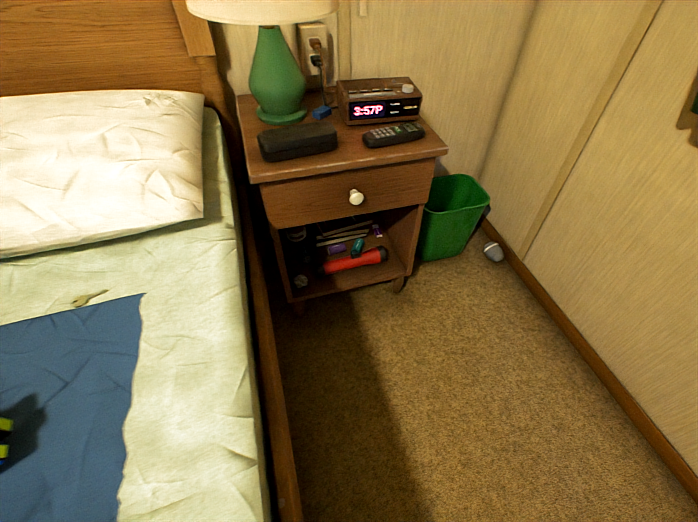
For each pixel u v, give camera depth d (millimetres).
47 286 547
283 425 649
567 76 980
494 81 1174
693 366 819
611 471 917
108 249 605
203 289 529
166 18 766
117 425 413
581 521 842
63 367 457
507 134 1264
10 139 569
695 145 725
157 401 428
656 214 828
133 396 436
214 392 423
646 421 959
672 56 731
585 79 930
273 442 600
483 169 1447
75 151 564
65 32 732
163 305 523
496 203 1411
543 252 1213
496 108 1256
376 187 844
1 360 461
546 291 1239
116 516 355
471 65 1108
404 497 862
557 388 1063
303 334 1158
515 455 934
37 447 395
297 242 1251
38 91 788
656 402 927
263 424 665
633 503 871
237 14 602
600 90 896
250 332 752
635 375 970
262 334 739
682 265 797
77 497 364
